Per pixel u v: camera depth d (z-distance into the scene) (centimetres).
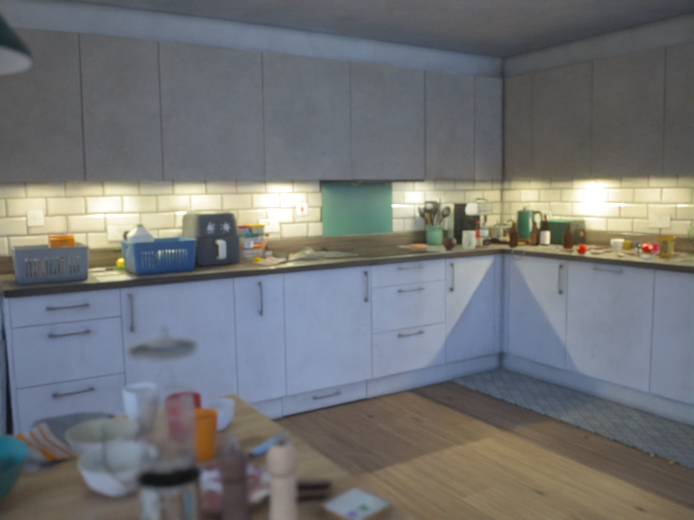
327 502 113.3
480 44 463.4
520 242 476.1
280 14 377.5
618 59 381.3
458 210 475.9
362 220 453.1
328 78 385.5
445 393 410.9
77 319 300.1
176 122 338.6
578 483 280.4
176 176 341.1
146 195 371.4
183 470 102.8
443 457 311.9
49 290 290.3
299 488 116.2
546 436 335.5
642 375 359.3
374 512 109.5
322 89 383.9
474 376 444.1
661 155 362.3
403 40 448.8
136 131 327.9
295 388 366.8
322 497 117.7
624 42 418.7
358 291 384.5
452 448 322.7
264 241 412.6
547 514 254.1
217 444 144.5
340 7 365.1
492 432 342.9
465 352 435.8
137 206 368.6
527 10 374.6
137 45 324.4
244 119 359.0
